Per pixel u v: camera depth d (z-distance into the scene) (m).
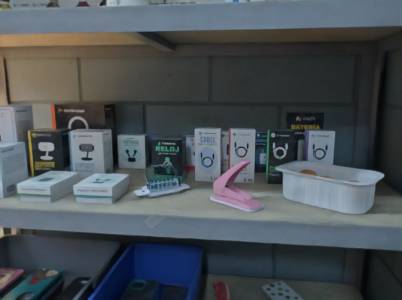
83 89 1.004
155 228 0.596
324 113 0.927
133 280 0.908
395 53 0.813
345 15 0.496
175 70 0.959
